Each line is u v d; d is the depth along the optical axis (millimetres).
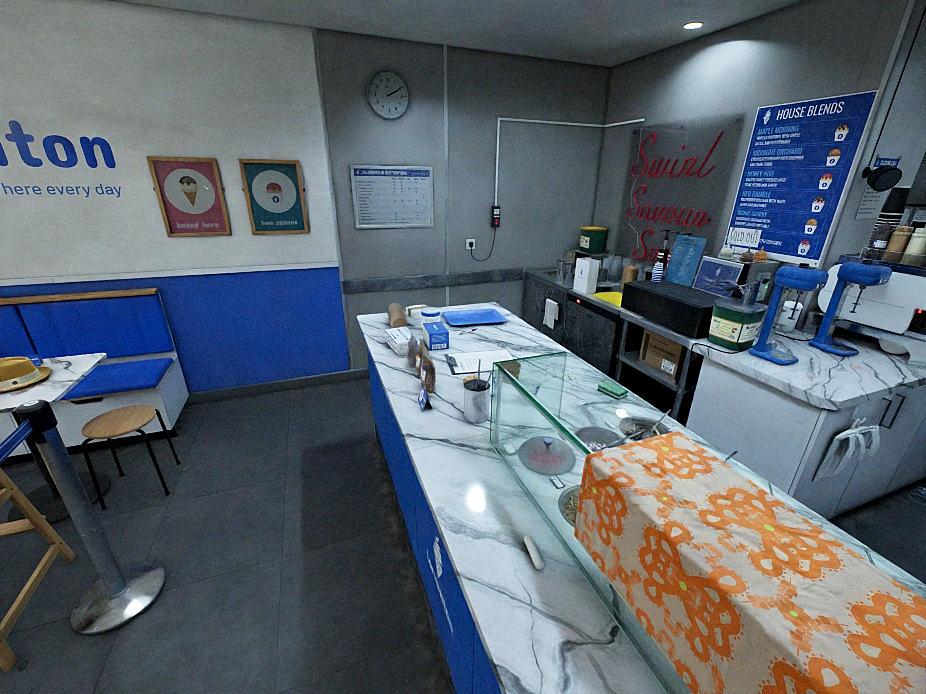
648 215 3266
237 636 1613
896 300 1957
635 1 2184
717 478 749
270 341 3272
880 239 2002
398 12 2381
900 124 2031
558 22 2494
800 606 525
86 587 1793
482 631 768
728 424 2046
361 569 1895
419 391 1622
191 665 1515
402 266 3441
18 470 2486
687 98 2844
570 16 2399
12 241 2498
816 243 2226
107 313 2739
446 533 978
